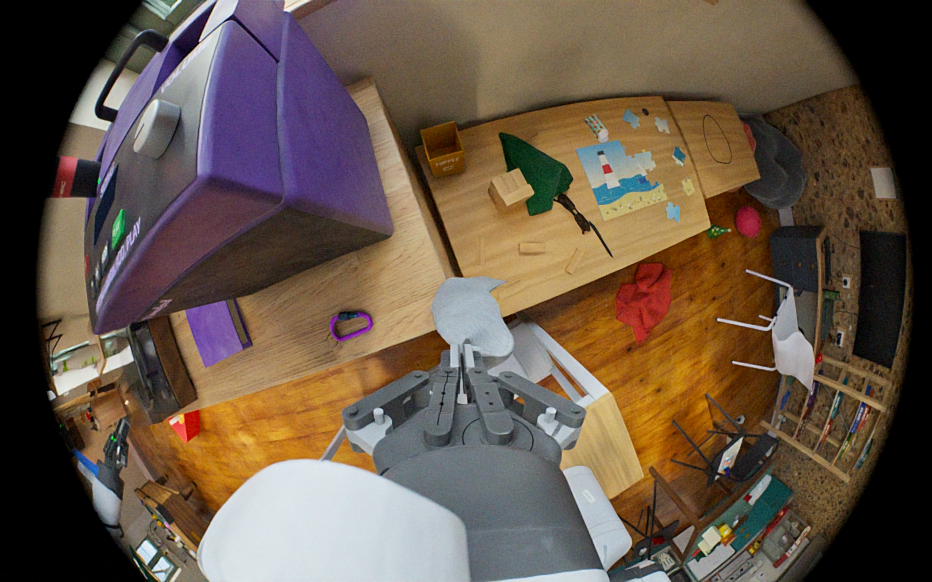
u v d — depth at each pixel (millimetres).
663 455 1432
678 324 1302
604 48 440
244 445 1287
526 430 112
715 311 1311
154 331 305
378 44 300
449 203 730
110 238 51
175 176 54
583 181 737
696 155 737
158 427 1253
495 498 54
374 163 337
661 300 1272
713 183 752
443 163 614
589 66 528
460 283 382
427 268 392
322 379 1246
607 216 749
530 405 139
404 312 398
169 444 1282
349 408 115
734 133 727
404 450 97
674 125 721
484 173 724
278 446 1291
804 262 921
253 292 347
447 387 136
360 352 402
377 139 364
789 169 844
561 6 289
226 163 69
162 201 55
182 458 1305
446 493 56
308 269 383
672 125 721
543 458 75
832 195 584
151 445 1285
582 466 429
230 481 1336
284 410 1260
